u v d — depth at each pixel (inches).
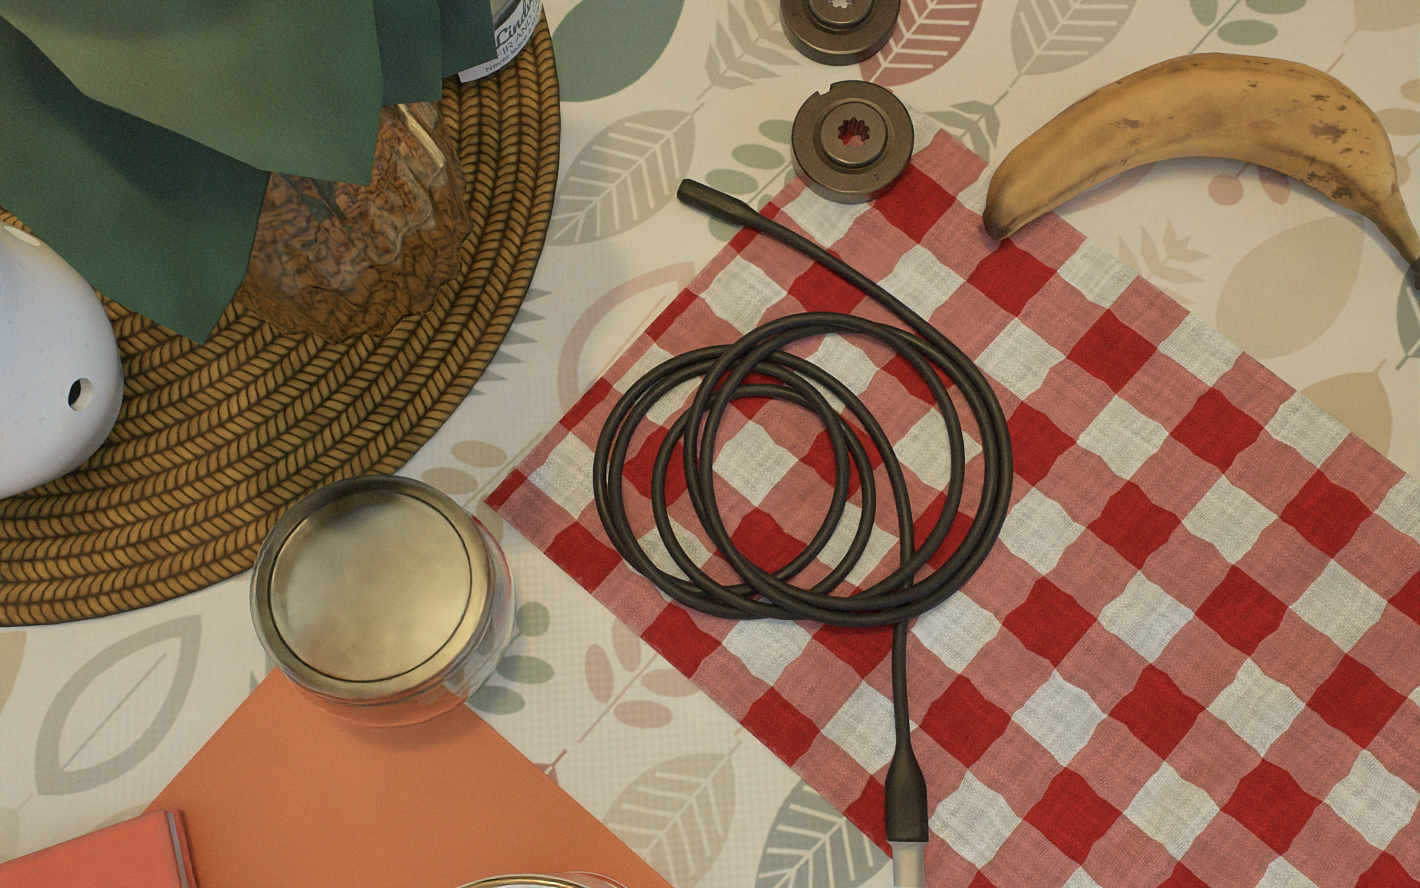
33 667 17.23
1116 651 17.06
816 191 18.38
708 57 19.01
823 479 17.60
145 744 17.00
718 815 16.71
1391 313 18.04
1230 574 17.26
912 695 16.97
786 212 18.44
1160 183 18.49
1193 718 16.87
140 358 17.92
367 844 16.62
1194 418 17.72
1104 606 17.19
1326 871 16.46
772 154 18.68
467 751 16.85
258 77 8.86
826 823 16.67
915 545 17.39
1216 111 17.34
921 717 16.91
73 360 15.54
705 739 16.91
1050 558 17.33
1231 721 16.86
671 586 16.94
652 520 17.51
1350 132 17.35
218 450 17.66
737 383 17.54
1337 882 16.43
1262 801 16.65
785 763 16.80
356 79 8.90
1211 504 17.46
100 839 16.10
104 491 17.55
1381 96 18.66
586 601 17.32
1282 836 16.55
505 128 18.61
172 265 10.05
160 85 8.63
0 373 14.63
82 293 16.01
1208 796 16.66
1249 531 17.38
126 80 8.55
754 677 17.04
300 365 17.91
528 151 18.49
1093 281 18.16
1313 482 17.51
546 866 16.53
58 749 17.00
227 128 8.80
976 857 16.53
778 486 17.59
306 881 16.54
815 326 17.80
